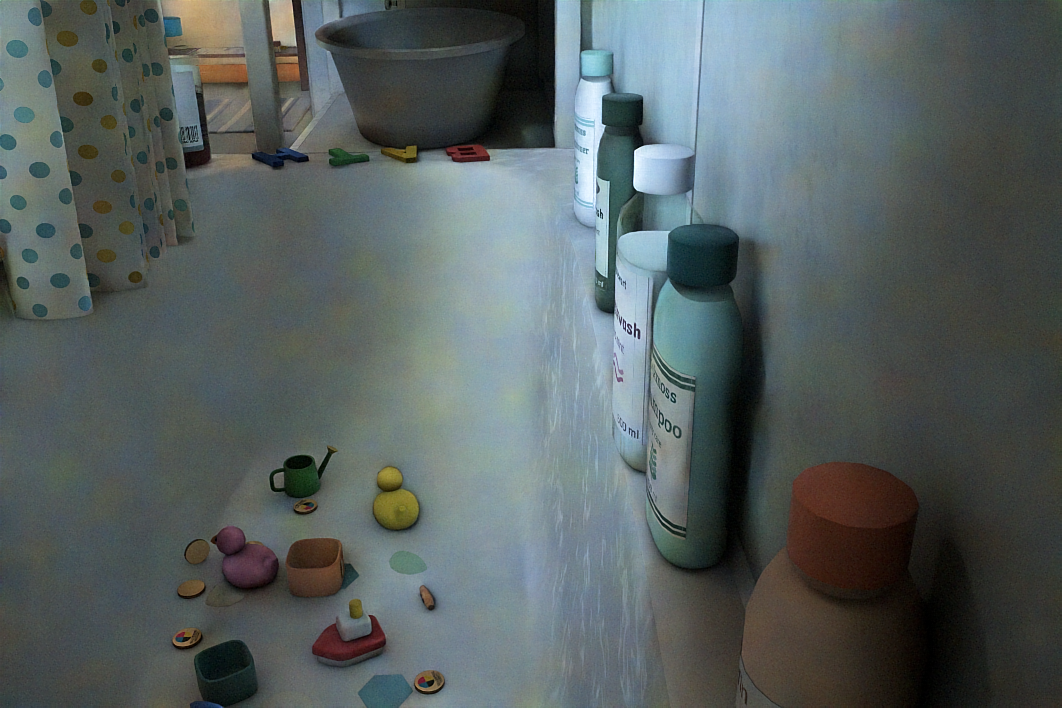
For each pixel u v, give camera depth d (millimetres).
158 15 1239
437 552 1293
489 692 1064
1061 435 254
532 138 1914
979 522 299
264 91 1613
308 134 1969
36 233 1059
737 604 577
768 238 533
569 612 1002
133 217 1149
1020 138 271
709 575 602
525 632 1138
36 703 1031
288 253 1534
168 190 1294
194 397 1488
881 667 314
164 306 1443
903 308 353
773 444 533
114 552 1249
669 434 578
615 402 717
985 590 297
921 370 339
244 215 1508
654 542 634
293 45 5165
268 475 1459
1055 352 256
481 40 2167
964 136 303
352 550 1300
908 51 344
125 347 1355
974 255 299
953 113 311
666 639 555
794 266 486
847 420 415
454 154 1526
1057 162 253
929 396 333
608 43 1316
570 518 1066
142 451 1367
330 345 1563
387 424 1549
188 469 1441
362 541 1317
